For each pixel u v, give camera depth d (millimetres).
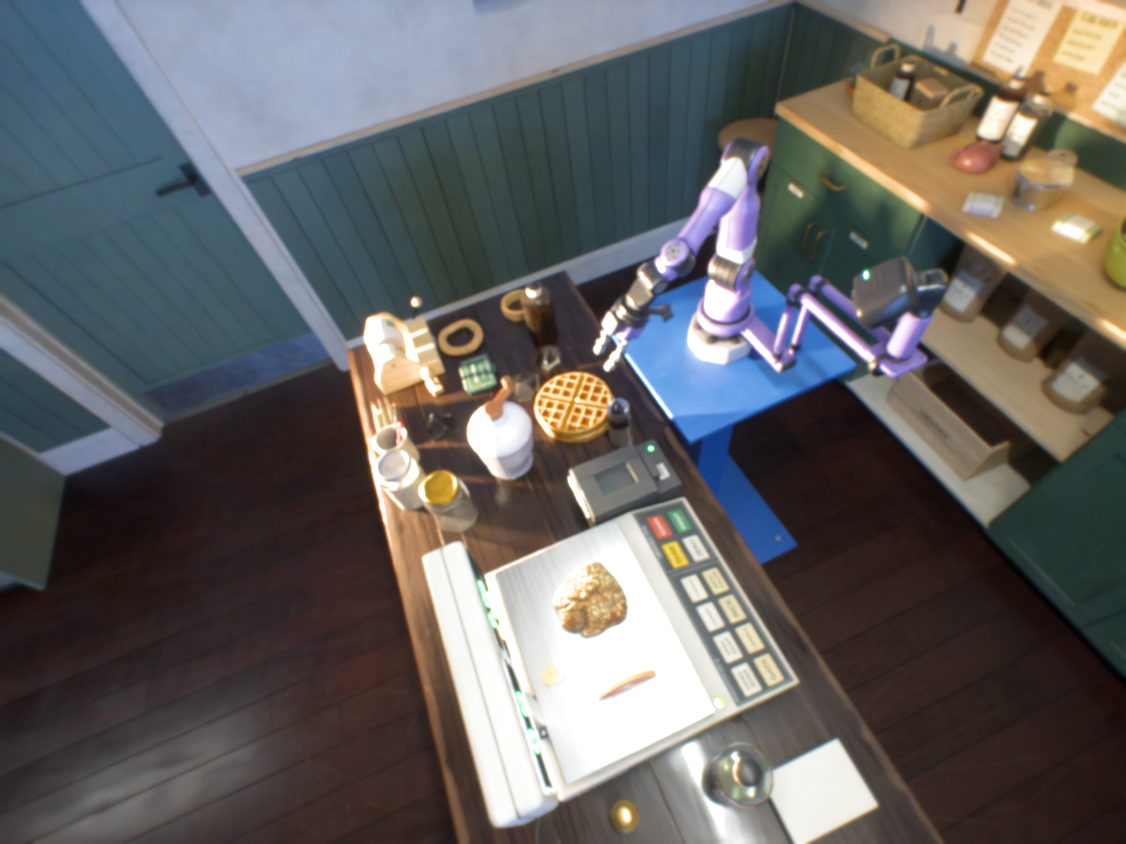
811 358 1220
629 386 1284
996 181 1550
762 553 1945
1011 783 1509
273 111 1839
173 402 2626
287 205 2067
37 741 1883
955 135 1698
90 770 1810
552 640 860
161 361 2459
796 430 2232
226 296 2353
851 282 1954
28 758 1855
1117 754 1518
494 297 1521
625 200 2632
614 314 989
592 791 840
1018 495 1858
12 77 1620
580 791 773
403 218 2278
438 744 902
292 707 1848
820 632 1787
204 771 1767
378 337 1313
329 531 2221
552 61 2057
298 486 2366
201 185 1998
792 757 835
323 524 2243
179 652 2005
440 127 2068
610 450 1189
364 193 2140
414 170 2149
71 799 1767
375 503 2271
